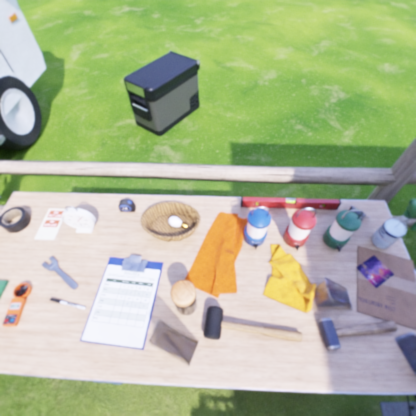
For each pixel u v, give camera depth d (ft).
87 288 3.295
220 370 2.746
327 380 2.671
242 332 2.963
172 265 3.463
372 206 3.969
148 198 4.139
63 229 3.824
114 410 4.502
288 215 3.900
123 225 3.847
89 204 4.089
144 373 2.741
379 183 4.364
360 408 4.444
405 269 3.347
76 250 3.616
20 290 3.231
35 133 8.688
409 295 3.151
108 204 4.082
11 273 3.429
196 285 3.290
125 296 3.211
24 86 8.115
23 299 3.162
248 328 2.879
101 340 2.921
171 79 7.915
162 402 4.562
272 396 4.584
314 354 2.815
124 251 3.596
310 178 4.318
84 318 3.080
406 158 3.964
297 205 3.898
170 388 4.683
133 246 3.639
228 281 3.290
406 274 3.308
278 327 2.986
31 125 8.504
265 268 3.414
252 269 3.409
